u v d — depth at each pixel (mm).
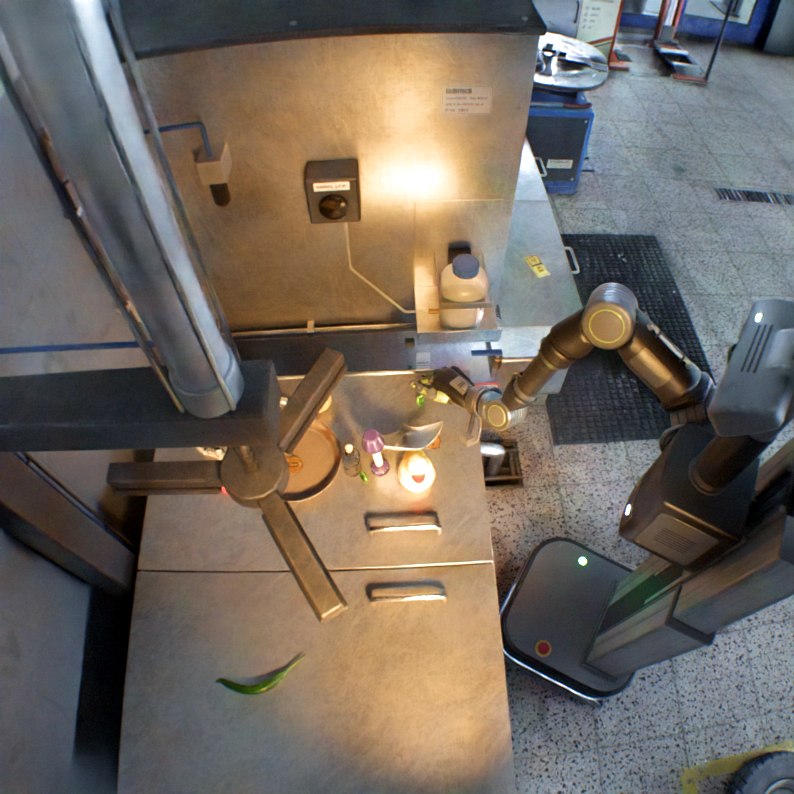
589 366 2300
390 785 911
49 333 1016
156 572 1121
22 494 769
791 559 669
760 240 2745
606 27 3340
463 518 1181
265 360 588
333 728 966
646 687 1651
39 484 817
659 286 2542
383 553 1145
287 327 1734
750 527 801
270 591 1104
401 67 1058
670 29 3835
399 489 1218
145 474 722
